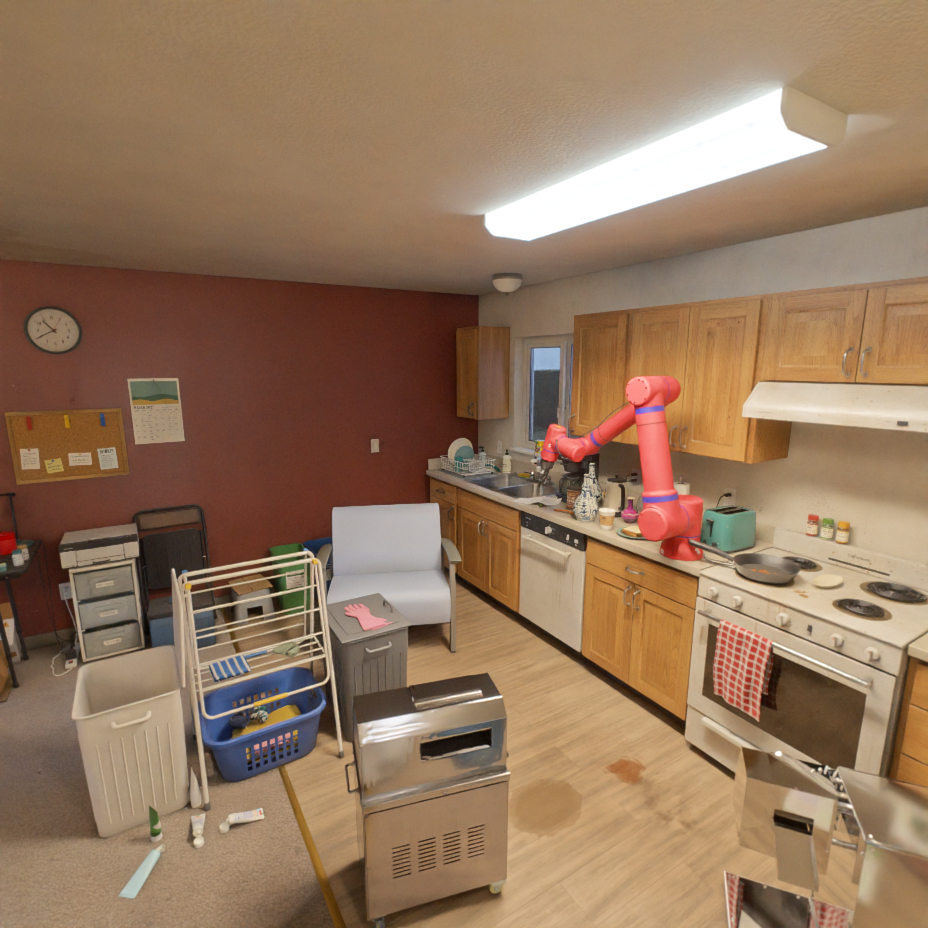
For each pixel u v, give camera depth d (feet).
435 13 3.071
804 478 8.510
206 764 8.143
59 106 4.168
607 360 10.342
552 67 3.634
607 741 8.619
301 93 3.976
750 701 7.192
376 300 14.195
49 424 10.986
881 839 4.530
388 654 8.599
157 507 12.306
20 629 10.889
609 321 10.194
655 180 5.150
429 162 5.345
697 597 7.928
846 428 7.931
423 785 5.583
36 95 3.997
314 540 14.258
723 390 8.367
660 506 7.872
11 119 4.388
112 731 6.669
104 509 11.769
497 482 14.504
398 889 5.656
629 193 5.543
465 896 6.117
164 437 12.123
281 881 6.299
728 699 7.418
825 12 3.070
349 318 13.898
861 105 4.181
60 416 11.059
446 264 10.847
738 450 8.254
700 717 8.125
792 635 6.842
